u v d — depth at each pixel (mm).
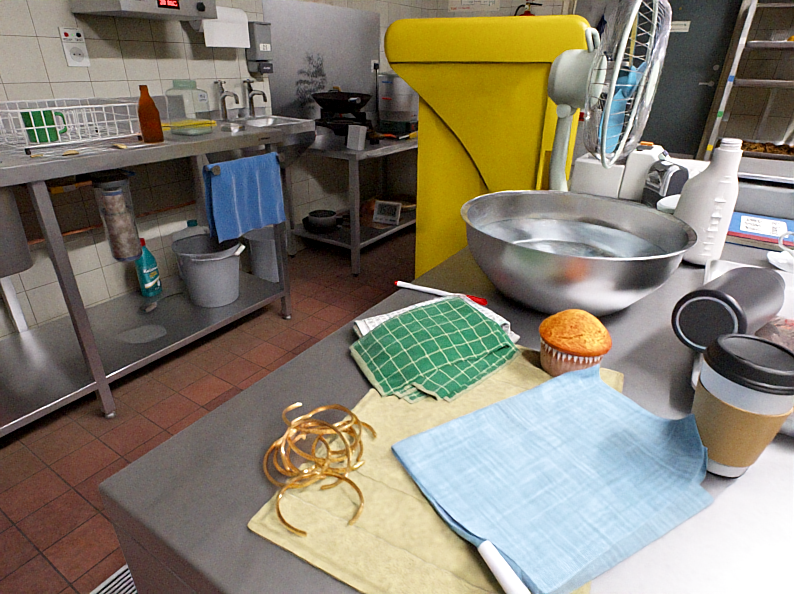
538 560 309
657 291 697
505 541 320
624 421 435
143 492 359
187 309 2097
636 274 536
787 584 306
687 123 5502
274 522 335
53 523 1327
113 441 1611
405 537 327
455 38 1612
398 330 518
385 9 3314
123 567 1215
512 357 520
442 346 499
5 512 1355
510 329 589
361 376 495
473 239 625
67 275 1459
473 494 355
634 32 774
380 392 463
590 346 463
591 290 546
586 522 336
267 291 2274
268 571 306
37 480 1458
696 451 382
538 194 774
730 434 359
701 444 377
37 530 1307
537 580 293
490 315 556
